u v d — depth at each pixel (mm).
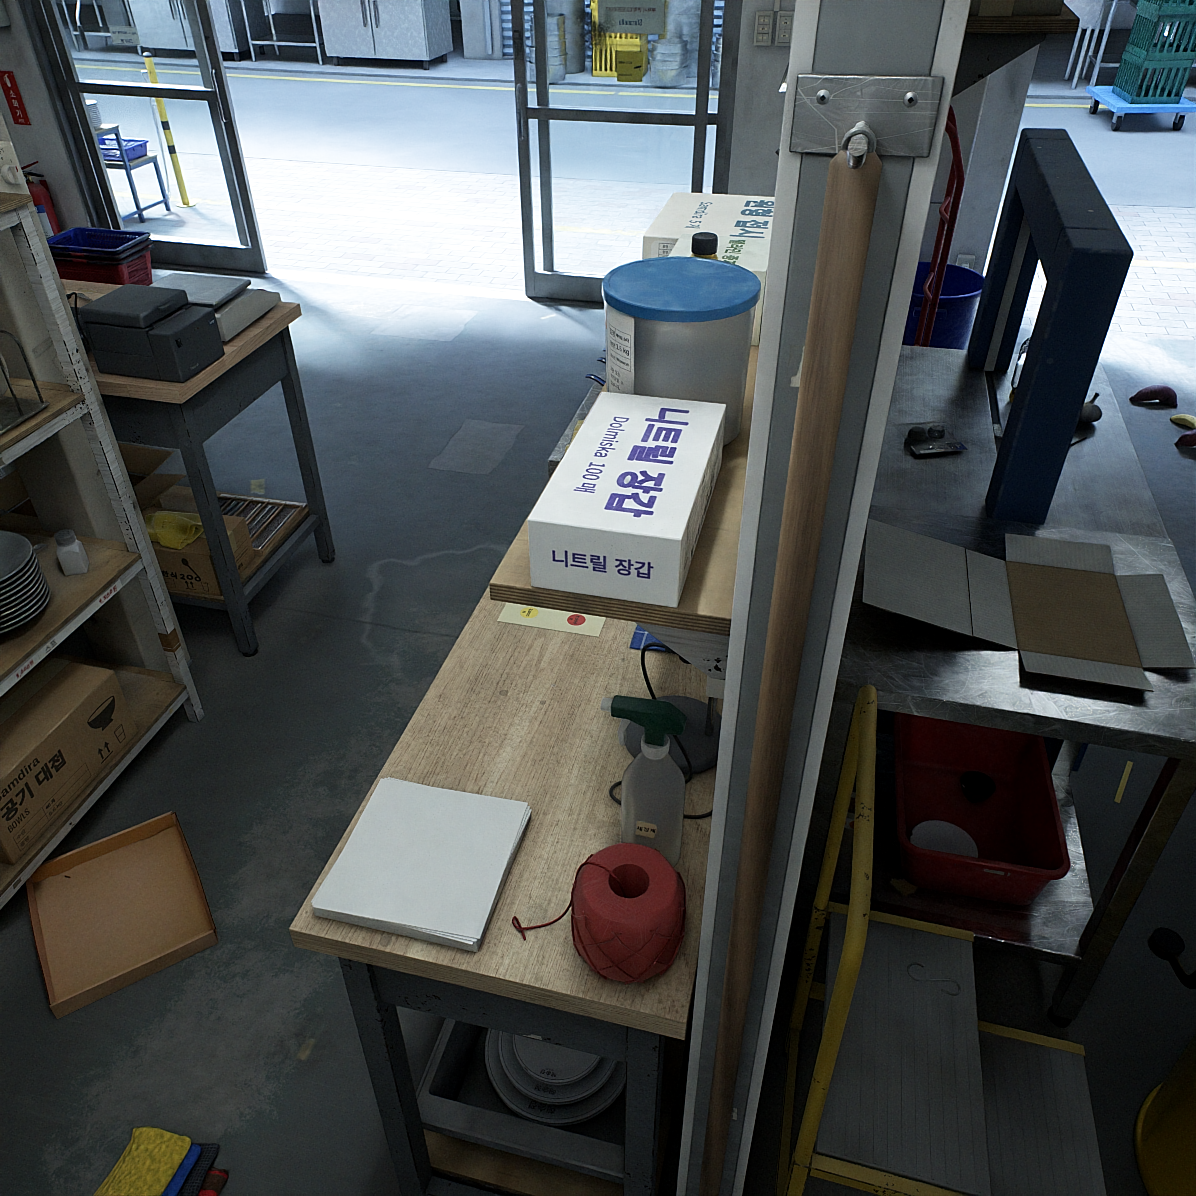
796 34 482
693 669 1475
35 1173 1725
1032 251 2407
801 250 539
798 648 628
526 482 3620
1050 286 1742
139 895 2172
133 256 5028
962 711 1493
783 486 626
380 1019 1258
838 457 605
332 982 1999
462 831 1202
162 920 2120
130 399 2388
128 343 2285
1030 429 1832
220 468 3722
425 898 1125
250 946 2068
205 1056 1881
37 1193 1699
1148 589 1692
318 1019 1936
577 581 769
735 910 803
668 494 773
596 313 4991
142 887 2189
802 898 1891
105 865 2238
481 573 3152
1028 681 1522
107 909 2144
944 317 3786
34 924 2084
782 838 820
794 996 1782
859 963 1020
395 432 3952
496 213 6441
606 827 1233
